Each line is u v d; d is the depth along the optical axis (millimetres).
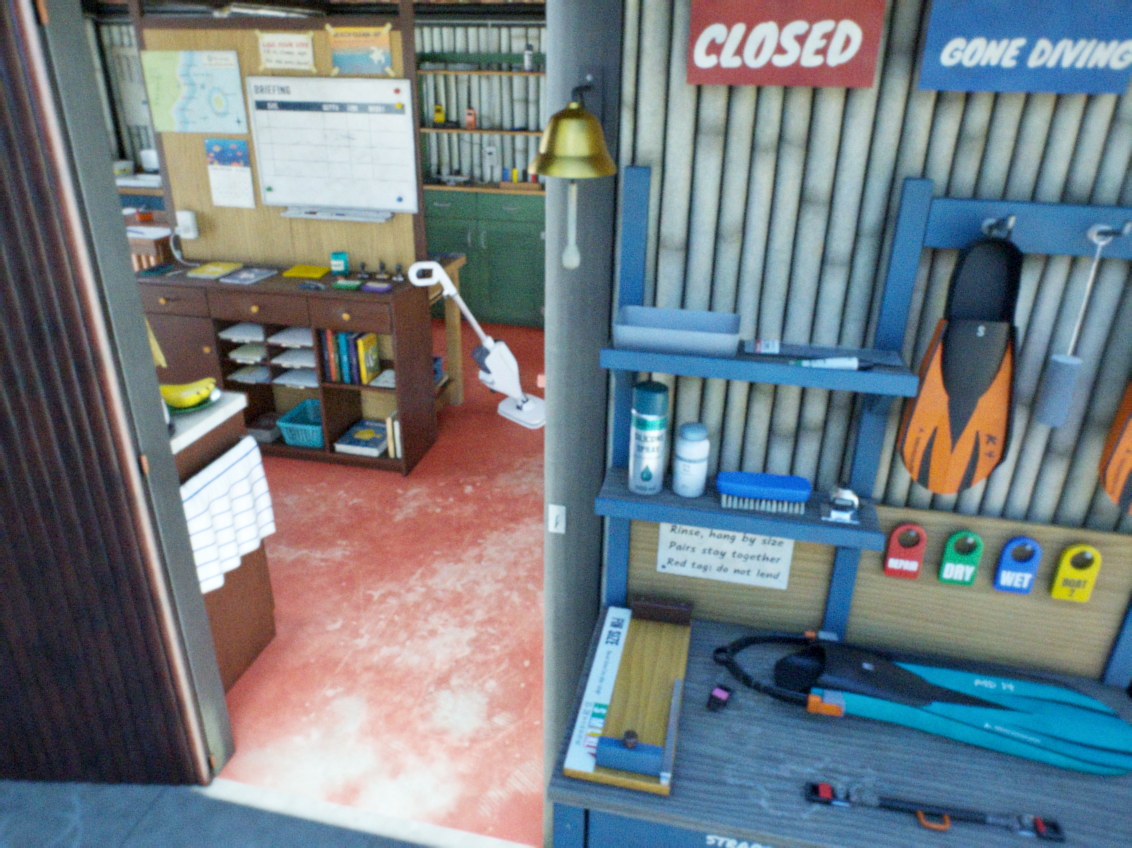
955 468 1242
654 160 1274
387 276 3588
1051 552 1354
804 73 1140
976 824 1157
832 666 1350
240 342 3784
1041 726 1306
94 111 1527
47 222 1508
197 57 3486
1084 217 1130
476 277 5635
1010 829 1150
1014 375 1163
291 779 2161
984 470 1235
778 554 1471
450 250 5609
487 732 2320
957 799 1196
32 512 1774
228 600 2400
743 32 1137
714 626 1553
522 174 5316
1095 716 1337
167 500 1849
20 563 1833
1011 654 1449
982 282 1176
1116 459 1182
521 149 5547
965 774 1238
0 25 1369
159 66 3541
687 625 1516
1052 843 1130
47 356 1620
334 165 3538
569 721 1327
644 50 1215
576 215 1330
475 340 5461
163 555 1866
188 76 3530
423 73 5266
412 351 3612
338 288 3449
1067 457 1316
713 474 1476
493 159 5576
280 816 2056
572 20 1212
